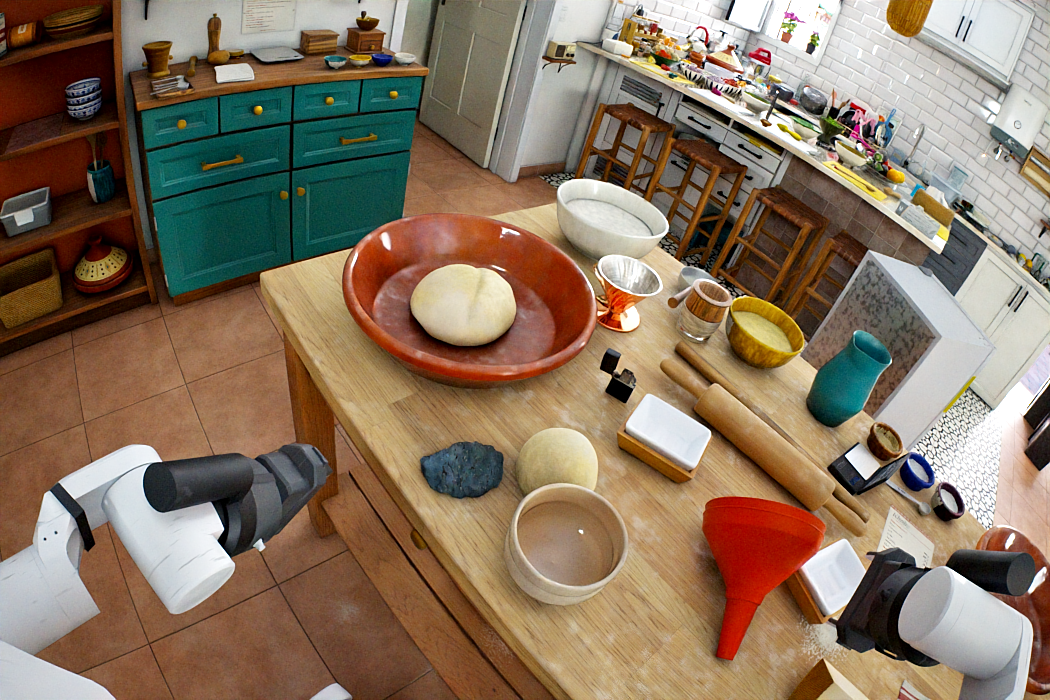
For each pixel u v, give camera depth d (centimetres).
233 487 35.4
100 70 133.6
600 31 291.9
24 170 131.7
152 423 144.8
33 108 121.6
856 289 172.2
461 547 57.6
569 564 57.1
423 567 117.3
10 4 91.5
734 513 55.0
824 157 223.6
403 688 110.4
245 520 37.7
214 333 179.9
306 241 204.7
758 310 102.0
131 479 30.4
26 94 116.4
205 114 142.4
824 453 82.6
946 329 136.9
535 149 328.3
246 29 165.0
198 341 175.0
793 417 87.9
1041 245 252.0
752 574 52.9
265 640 109.5
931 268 293.8
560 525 59.7
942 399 156.4
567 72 299.5
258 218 182.8
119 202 153.6
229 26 159.8
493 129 316.6
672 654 52.1
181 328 177.2
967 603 25.5
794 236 261.0
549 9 255.0
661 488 70.2
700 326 94.0
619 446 73.8
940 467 217.9
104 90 139.5
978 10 211.1
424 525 59.3
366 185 208.1
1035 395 293.9
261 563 124.6
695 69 267.8
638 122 267.2
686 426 74.6
